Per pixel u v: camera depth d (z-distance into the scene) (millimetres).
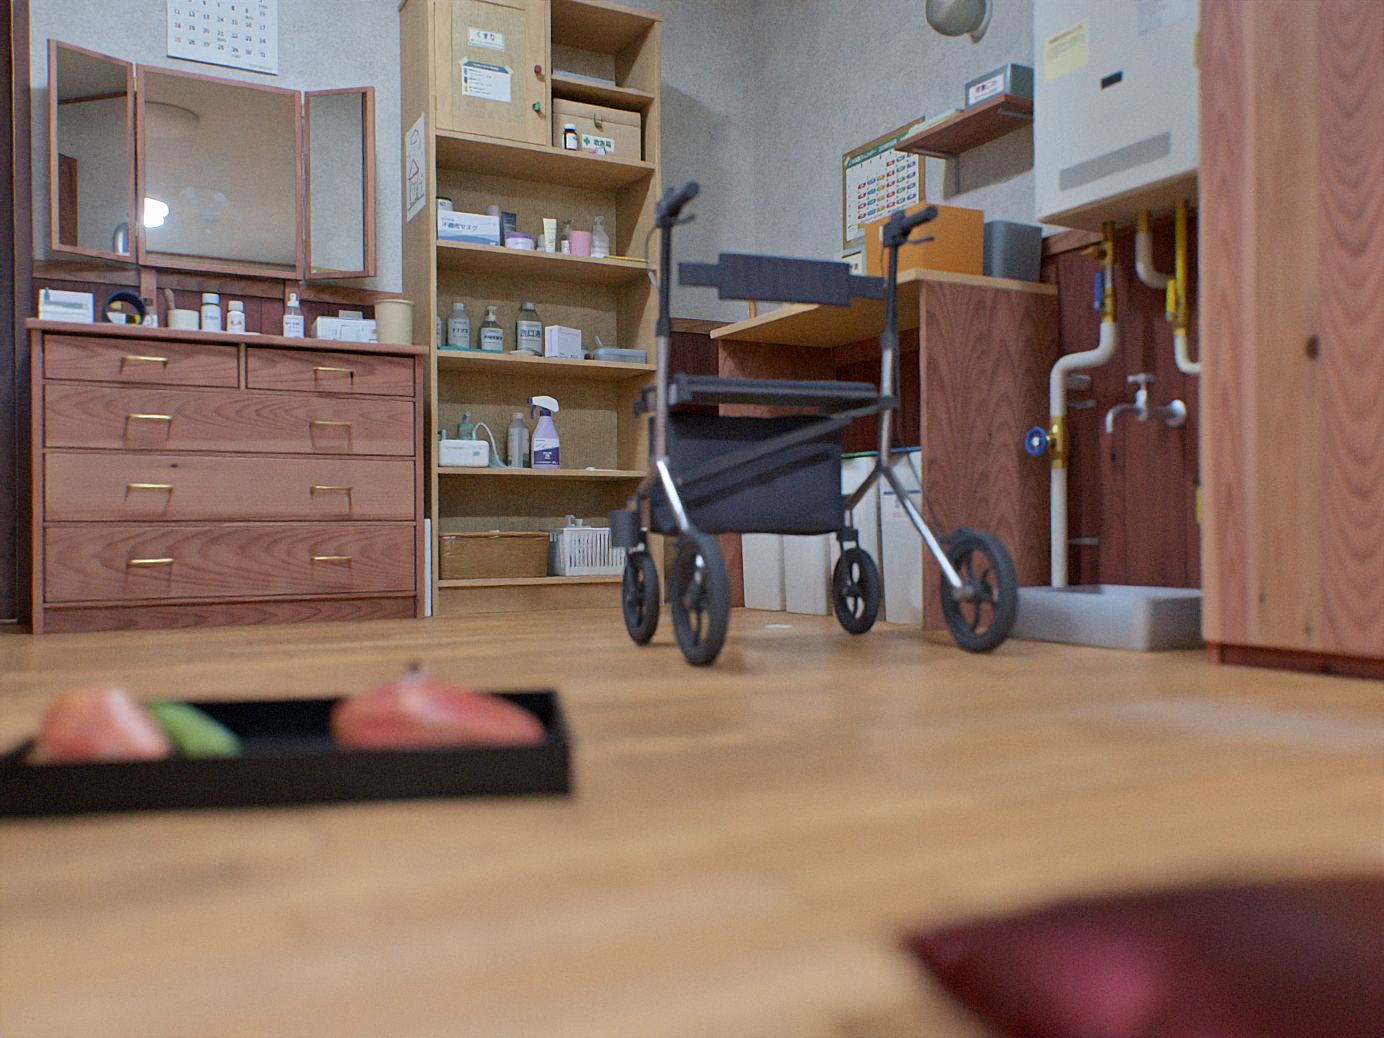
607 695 1765
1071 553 3015
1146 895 470
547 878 840
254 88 3490
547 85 3638
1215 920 429
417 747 1061
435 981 650
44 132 3298
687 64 4250
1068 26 2689
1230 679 1909
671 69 4219
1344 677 1917
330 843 942
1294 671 1993
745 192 4360
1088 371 2964
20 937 730
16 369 3251
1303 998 362
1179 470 2728
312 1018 603
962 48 3381
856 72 3822
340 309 3661
